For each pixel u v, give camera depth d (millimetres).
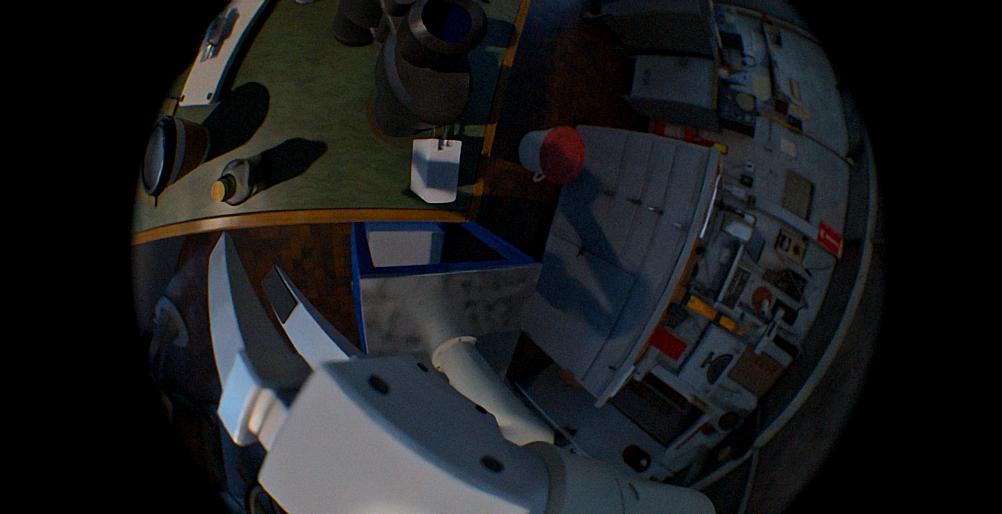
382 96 122
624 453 1668
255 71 77
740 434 937
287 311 81
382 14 72
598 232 1366
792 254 873
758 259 998
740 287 1141
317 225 829
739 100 920
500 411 371
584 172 1406
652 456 1598
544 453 70
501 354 662
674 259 1016
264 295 726
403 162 240
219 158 90
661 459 1684
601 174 1312
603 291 1351
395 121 159
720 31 751
